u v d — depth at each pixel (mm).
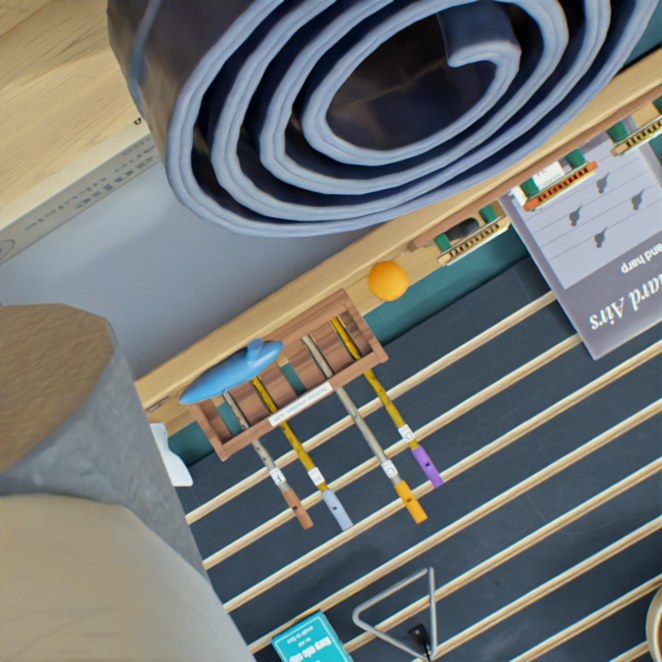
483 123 315
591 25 290
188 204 300
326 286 1483
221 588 2012
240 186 297
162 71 266
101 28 326
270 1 241
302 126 287
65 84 352
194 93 260
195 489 2015
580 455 1951
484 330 1953
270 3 242
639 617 1931
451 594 1966
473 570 1975
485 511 1971
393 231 1472
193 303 2005
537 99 316
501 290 1948
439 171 330
